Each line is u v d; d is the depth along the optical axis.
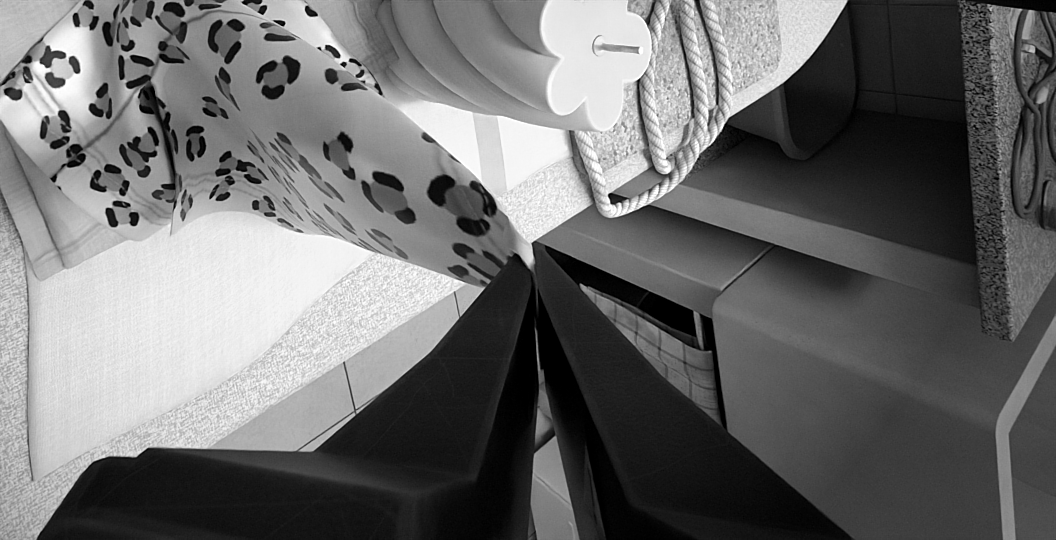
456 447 0.062
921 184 1.059
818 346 0.954
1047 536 1.118
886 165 1.134
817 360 0.952
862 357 0.915
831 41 1.267
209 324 0.260
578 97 0.223
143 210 0.236
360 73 0.280
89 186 0.228
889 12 1.279
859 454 0.934
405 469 0.058
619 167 0.398
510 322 0.085
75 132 0.223
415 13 0.271
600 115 0.230
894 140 1.211
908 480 0.885
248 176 0.255
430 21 0.266
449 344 0.081
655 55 0.394
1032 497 1.182
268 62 0.168
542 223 0.362
